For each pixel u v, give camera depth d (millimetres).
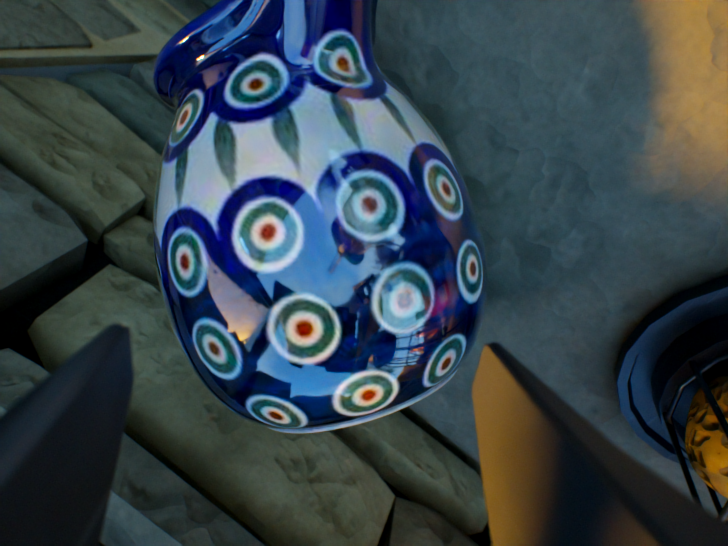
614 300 196
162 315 256
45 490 51
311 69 122
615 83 160
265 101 116
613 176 174
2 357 192
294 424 128
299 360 113
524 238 197
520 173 185
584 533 56
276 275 109
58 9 399
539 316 211
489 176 190
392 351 115
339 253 108
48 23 377
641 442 224
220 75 126
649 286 188
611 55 157
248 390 122
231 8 119
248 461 229
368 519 252
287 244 108
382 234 111
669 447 209
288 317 110
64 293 260
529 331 217
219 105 120
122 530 181
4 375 184
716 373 186
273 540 220
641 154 167
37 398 53
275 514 222
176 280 124
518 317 215
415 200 117
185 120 127
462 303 126
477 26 166
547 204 187
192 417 228
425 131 131
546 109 171
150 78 418
